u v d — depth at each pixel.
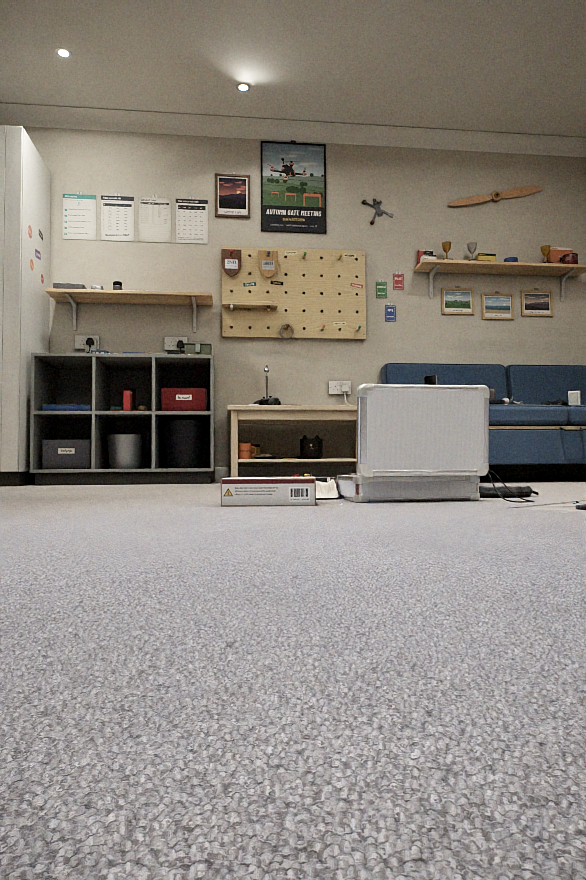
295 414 3.484
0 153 3.295
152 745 0.233
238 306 3.887
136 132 3.937
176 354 3.489
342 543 0.822
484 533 0.926
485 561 0.663
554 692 0.284
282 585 0.539
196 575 0.591
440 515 1.251
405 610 0.444
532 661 0.328
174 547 0.793
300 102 3.780
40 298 3.635
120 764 0.218
